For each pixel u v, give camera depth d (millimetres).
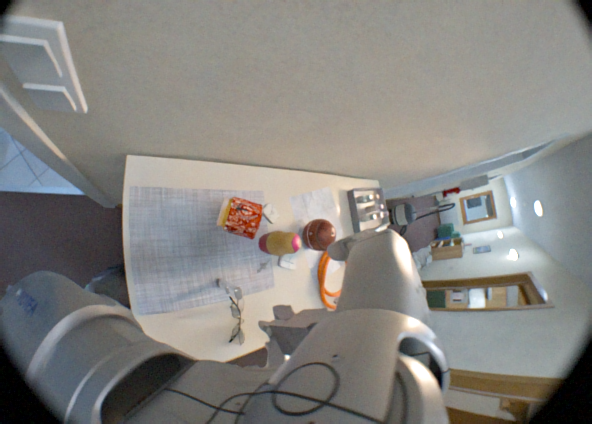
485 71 210
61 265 551
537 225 1999
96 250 708
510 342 755
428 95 292
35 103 120
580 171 765
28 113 133
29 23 53
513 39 136
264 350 1148
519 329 812
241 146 430
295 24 159
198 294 356
